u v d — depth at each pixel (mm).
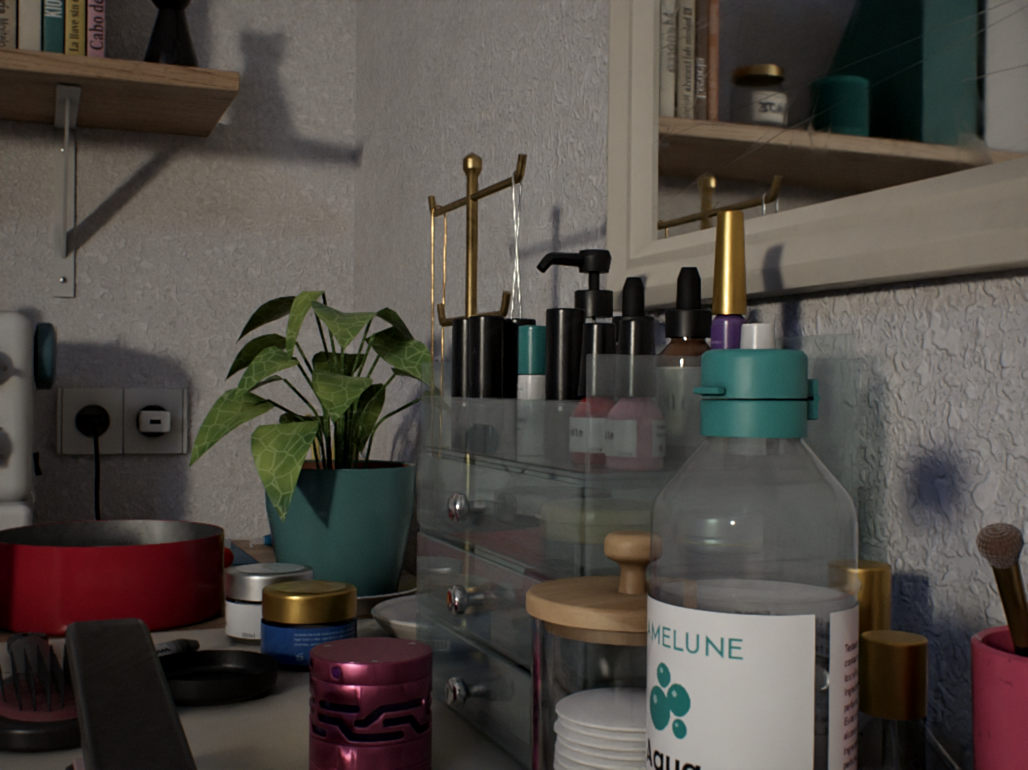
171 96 1305
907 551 576
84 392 1464
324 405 966
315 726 541
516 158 1052
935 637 557
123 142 1486
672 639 349
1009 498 515
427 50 1297
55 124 1434
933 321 560
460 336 692
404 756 531
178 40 1338
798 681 335
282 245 1559
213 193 1527
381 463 1132
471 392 665
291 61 1561
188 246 1516
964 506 540
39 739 574
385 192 1451
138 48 1491
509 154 1068
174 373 1511
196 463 1522
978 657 390
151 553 949
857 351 612
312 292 1058
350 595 759
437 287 1259
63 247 1446
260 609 815
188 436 1518
